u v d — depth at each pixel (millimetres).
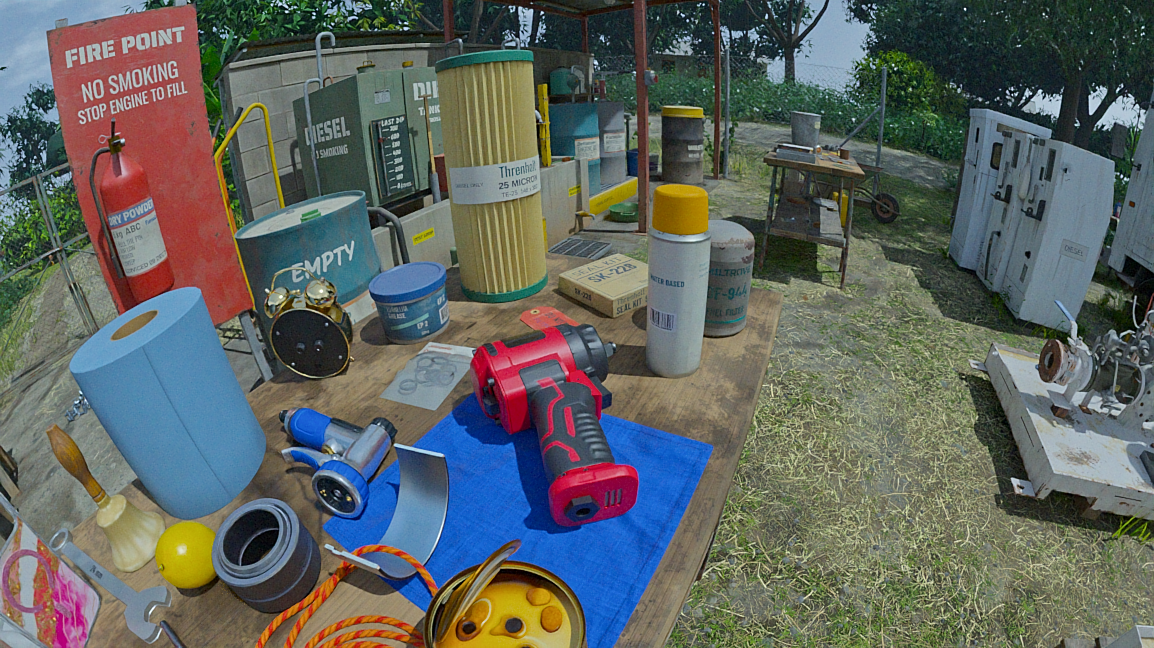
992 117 2257
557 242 3470
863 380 1819
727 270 527
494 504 358
